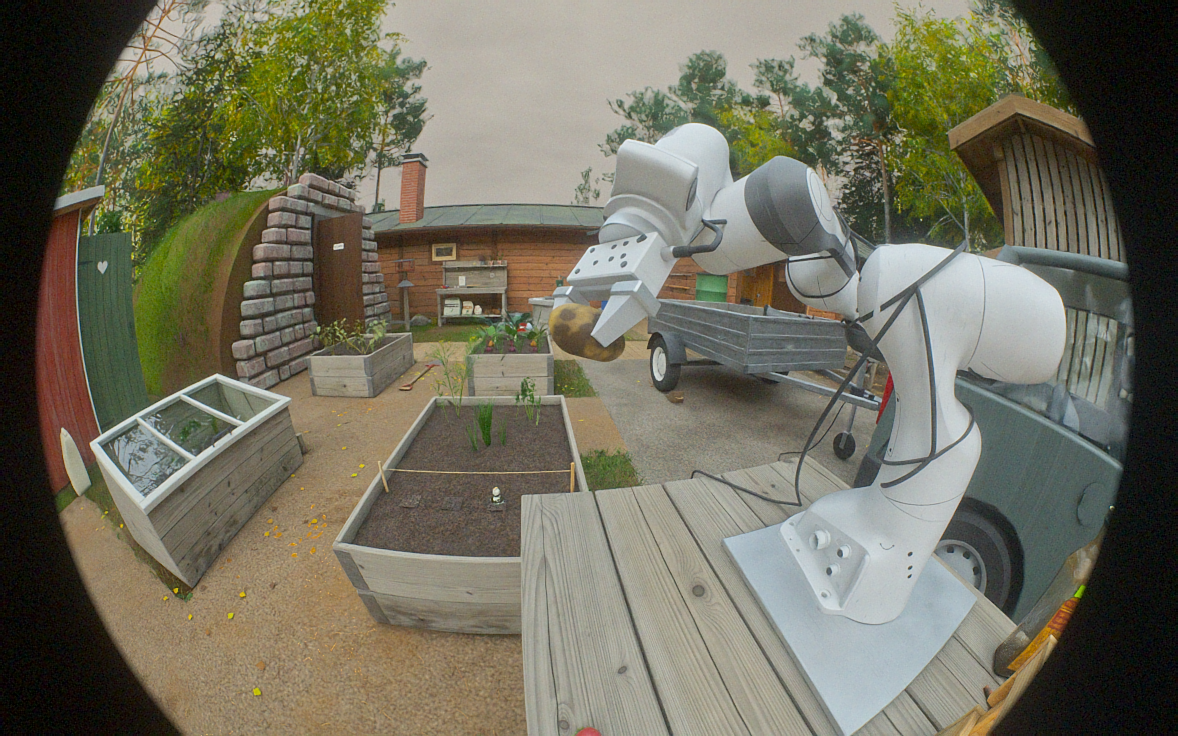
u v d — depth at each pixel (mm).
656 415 2624
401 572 674
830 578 243
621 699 175
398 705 453
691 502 458
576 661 216
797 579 272
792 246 243
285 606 607
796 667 170
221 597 451
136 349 963
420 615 730
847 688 118
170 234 1836
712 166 273
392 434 2055
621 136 15804
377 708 415
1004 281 99
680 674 196
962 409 154
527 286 7426
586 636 245
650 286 236
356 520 764
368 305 5242
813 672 152
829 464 1739
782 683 162
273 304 2575
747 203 254
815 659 165
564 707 167
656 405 2835
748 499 453
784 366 2140
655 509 447
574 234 7297
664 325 3478
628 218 252
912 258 174
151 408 619
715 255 322
